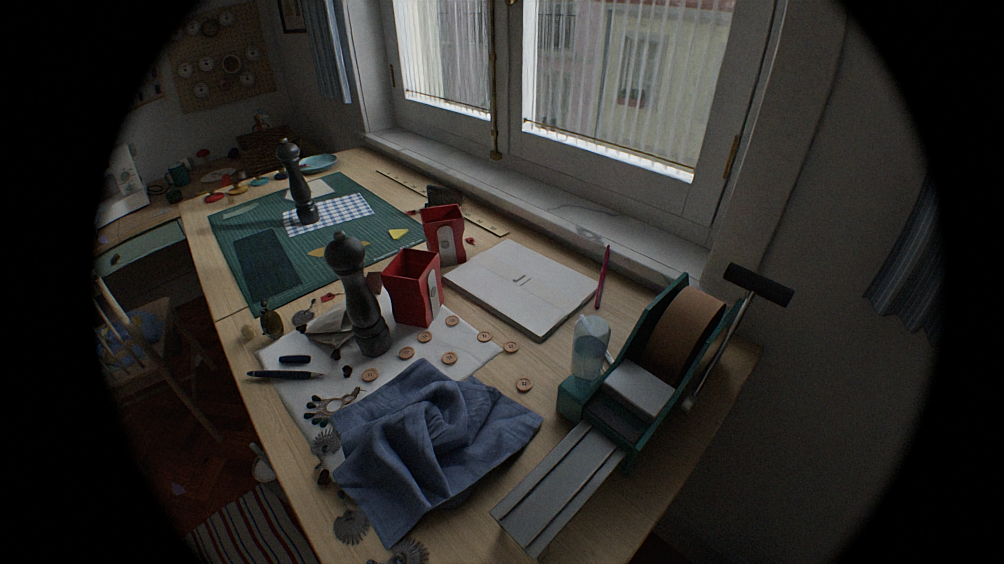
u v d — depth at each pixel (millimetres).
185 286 1972
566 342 619
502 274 747
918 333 433
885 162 396
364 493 416
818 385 583
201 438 1351
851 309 499
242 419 1439
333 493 419
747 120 600
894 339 464
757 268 572
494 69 946
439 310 676
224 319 650
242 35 1641
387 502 409
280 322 616
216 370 1632
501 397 532
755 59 542
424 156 1180
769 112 463
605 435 433
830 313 525
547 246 854
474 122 1107
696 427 495
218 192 1080
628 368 463
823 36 375
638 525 397
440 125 1238
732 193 550
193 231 911
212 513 1122
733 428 758
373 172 1202
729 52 565
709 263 628
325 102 1598
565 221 846
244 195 1081
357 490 417
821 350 557
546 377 562
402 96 1328
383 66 1307
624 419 430
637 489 430
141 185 1365
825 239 491
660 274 696
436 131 1281
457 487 431
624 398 430
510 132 1017
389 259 807
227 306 679
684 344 448
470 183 1013
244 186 1109
